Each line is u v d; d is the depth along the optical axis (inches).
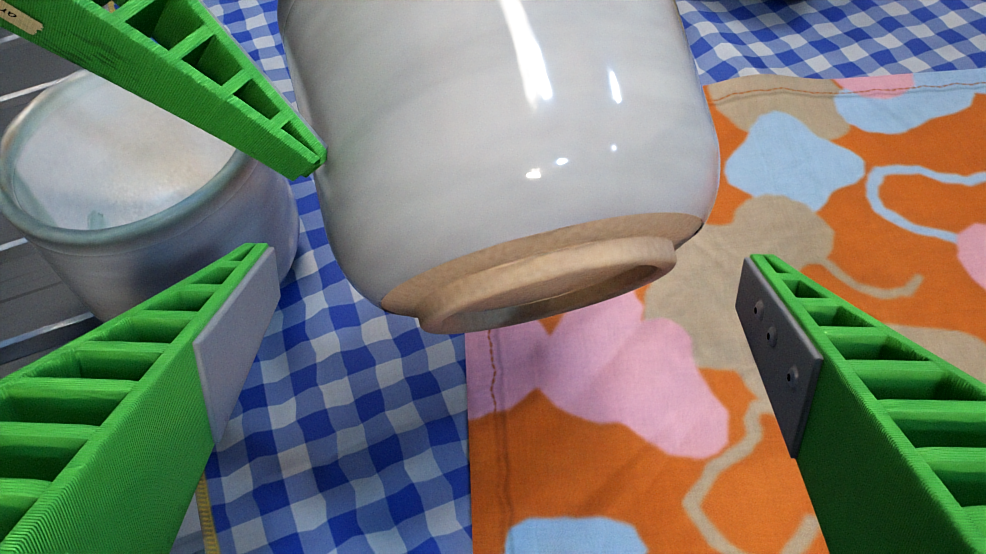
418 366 10.69
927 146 12.46
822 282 11.04
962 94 13.11
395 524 9.42
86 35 4.97
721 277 11.20
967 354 10.21
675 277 11.25
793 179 12.14
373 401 10.41
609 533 9.15
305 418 10.33
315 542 9.35
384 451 9.99
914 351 3.93
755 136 12.69
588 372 10.43
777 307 4.50
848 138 12.60
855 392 3.56
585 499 9.41
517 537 9.19
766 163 12.39
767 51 14.10
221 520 9.57
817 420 3.97
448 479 9.71
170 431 3.74
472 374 10.52
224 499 9.74
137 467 3.41
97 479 3.07
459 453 9.91
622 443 9.81
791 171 12.23
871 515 3.35
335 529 9.43
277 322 11.26
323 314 11.15
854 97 13.22
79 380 3.57
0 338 11.44
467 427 10.11
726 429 9.83
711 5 14.92
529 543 9.14
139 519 3.43
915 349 3.94
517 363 10.58
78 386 3.53
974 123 12.70
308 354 10.88
